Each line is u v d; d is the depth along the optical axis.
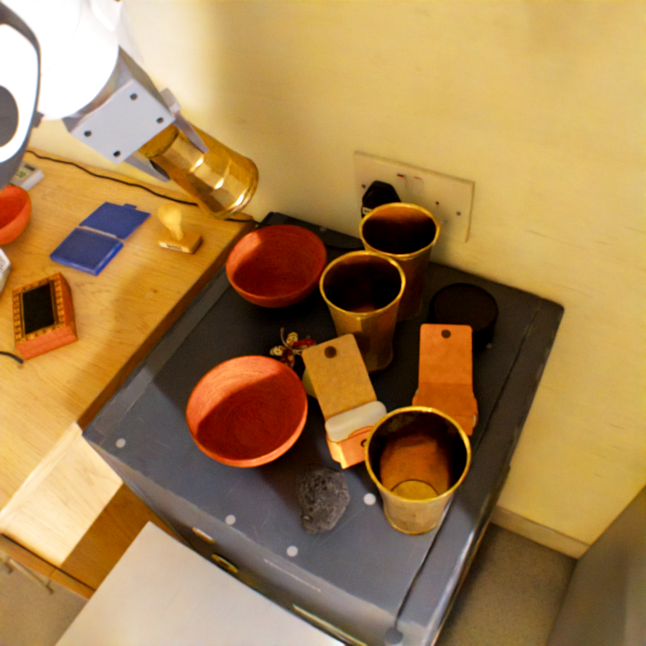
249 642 0.618
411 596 0.487
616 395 0.751
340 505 0.517
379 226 0.640
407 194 0.674
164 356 0.681
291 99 0.669
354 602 0.522
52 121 0.975
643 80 0.448
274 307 0.677
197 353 0.679
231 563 0.770
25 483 0.623
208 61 0.688
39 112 0.364
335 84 0.621
